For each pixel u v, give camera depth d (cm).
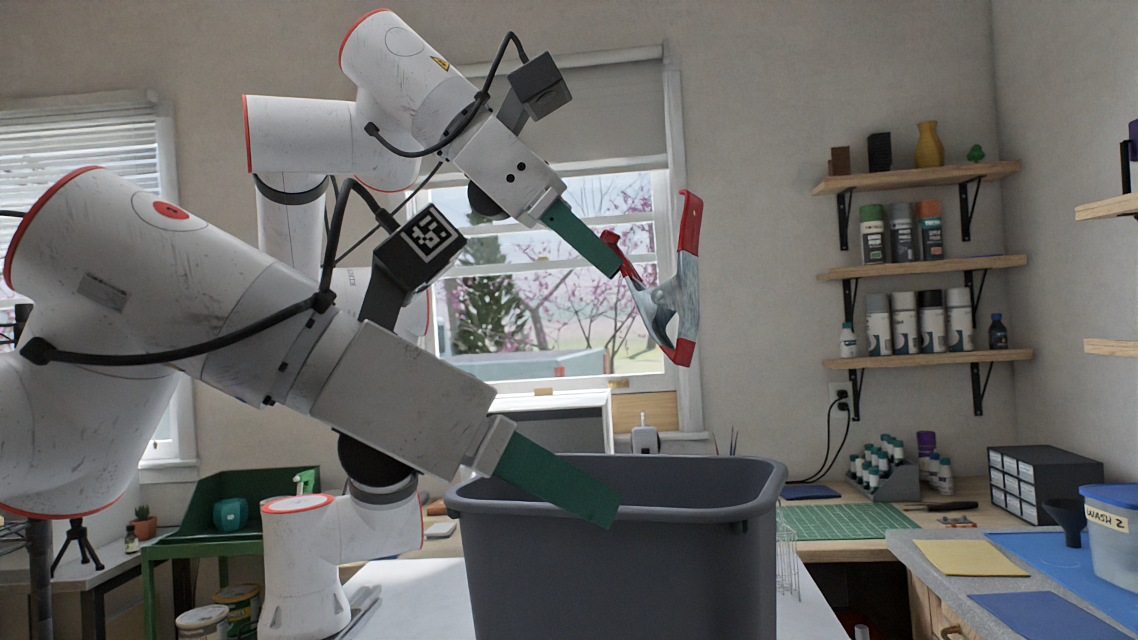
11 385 37.7
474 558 65.0
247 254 40.1
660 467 77.6
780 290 233.6
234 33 250.5
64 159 250.5
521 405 204.8
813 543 172.5
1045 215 204.5
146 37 253.5
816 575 172.6
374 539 126.0
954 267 213.2
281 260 93.0
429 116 69.8
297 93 248.6
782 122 233.1
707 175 235.5
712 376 235.8
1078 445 196.8
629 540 58.9
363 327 39.9
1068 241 194.8
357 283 110.5
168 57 252.8
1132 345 142.4
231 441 251.7
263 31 249.6
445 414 40.5
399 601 147.1
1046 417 210.9
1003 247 226.9
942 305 219.9
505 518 63.2
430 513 219.5
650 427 213.6
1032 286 213.2
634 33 237.5
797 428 233.4
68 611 257.7
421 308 113.5
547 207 67.7
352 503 126.4
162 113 251.4
